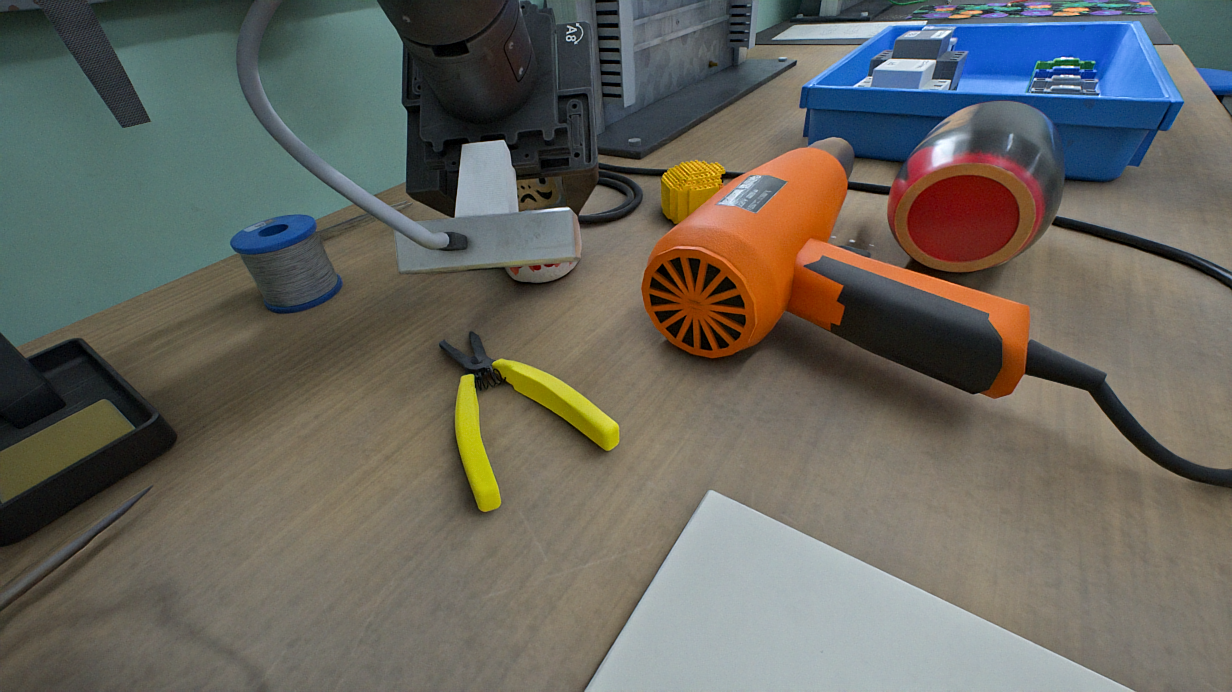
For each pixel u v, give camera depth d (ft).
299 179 1.749
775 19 4.651
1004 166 0.944
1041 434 0.778
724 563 0.622
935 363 0.775
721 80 2.763
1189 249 1.137
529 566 0.683
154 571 0.728
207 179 1.538
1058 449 0.754
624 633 0.569
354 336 1.162
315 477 0.840
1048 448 0.757
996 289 1.083
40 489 0.786
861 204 1.468
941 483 0.727
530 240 0.813
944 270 1.096
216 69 1.480
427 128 0.901
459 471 0.823
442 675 0.587
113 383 1.062
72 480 0.815
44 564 0.689
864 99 1.619
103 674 0.622
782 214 0.922
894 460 0.765
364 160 1.915
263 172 1.654
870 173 1.643
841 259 0.886
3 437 0.962
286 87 1.637
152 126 1.403
